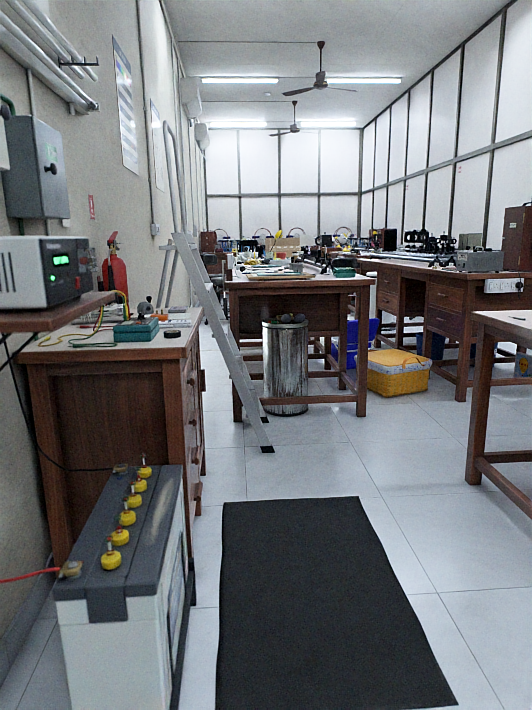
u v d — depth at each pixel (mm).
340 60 6999
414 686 1243
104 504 1206
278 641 1389
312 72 7488
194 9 5367
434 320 3657
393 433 2844
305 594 1570
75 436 1534
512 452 2239
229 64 7081
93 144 2317
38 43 1682
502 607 1505
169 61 5460
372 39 6271
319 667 1303
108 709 994
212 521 1990
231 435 2857
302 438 2796
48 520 1553
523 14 5111
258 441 2600
